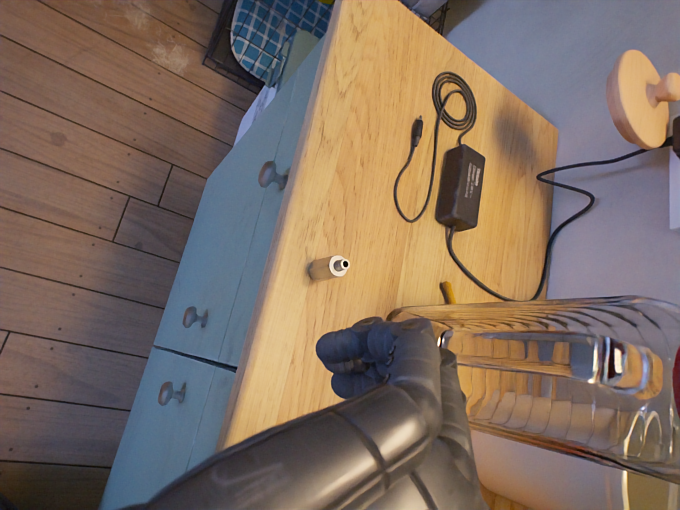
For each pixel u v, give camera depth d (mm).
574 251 578
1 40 1008
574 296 558
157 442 639
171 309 935
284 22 1370
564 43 716
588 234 569
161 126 1175
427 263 479
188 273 896
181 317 802
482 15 950
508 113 600
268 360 364
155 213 1137
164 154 1169
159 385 770
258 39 1311
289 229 391
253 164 692
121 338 1056
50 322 985
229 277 590
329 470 80
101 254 1057
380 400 92
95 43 1114
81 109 1076
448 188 491
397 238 460
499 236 554
